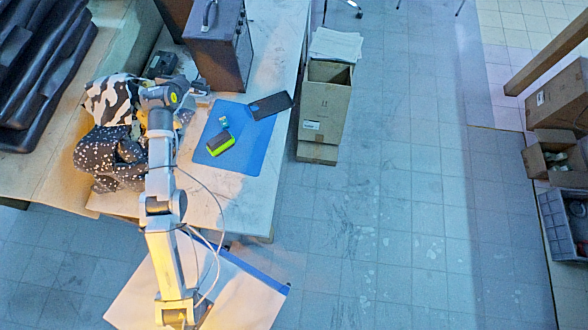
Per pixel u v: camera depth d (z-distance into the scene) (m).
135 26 1.081
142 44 1.138
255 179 0.973
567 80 1.692
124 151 0.810
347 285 1.577
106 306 1.529
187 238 0.896
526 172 1.836
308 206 1.749
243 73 1.039
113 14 1.039
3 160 0.813
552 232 1.639
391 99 2.051
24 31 0.722
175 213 0.639
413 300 1.547
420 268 1.611
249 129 1.042
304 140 1.821
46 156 0.819
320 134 1.748
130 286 0.840
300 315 1.519
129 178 0.861
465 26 2.335
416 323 1.504
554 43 1.658
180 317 0.678
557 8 2.428
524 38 2.289
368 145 1.909
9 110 0.735
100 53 0.967
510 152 1.893
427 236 1.680
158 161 0.647
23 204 1.703
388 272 1.603
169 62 1.113
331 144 1.811
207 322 0.805
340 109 1.610
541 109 1.856
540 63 1.751
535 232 1.688
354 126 1.964
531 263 1.620
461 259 1.630
